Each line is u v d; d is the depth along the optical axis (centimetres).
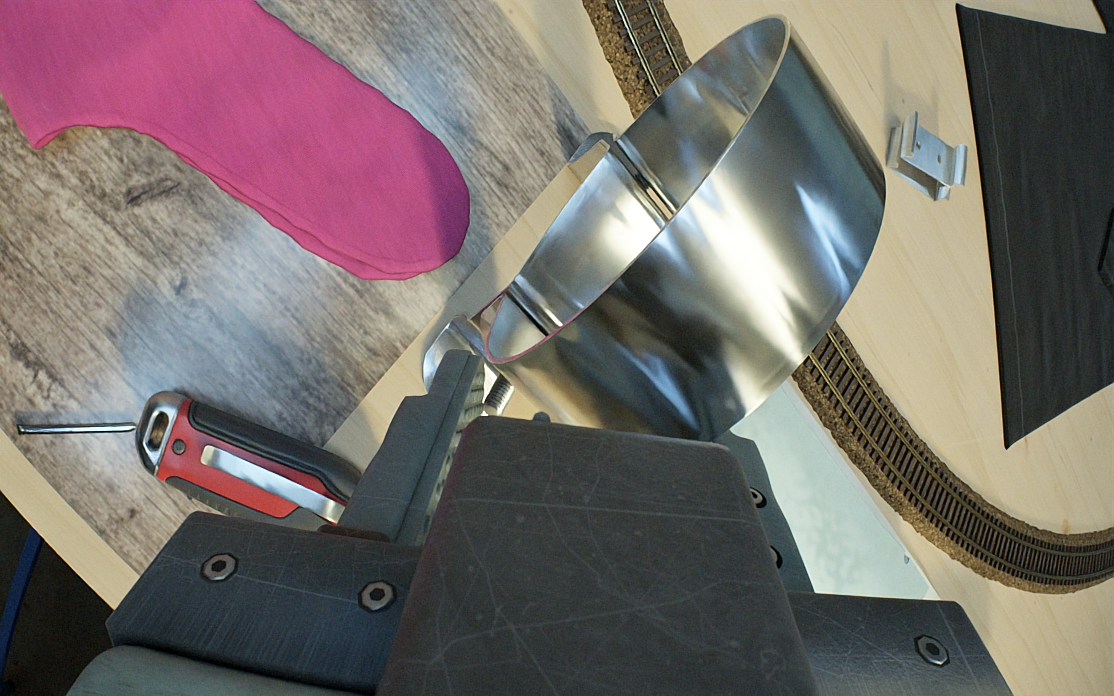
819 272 11.9
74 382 21.2
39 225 20.6
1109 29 47.5
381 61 25.4
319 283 24.5
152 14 21.3
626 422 13.3
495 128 27.2
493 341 17.6
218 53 22.6
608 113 29.4
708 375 12.2
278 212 23.6
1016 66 41.1
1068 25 45.0
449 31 26.4
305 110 23.9
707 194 11.1
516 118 27.6
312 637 6.3
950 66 38.7
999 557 39.8
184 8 21.7
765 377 12.2
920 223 37.4
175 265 22.5
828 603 7.6
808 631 7.2
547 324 20.8
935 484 37.4
